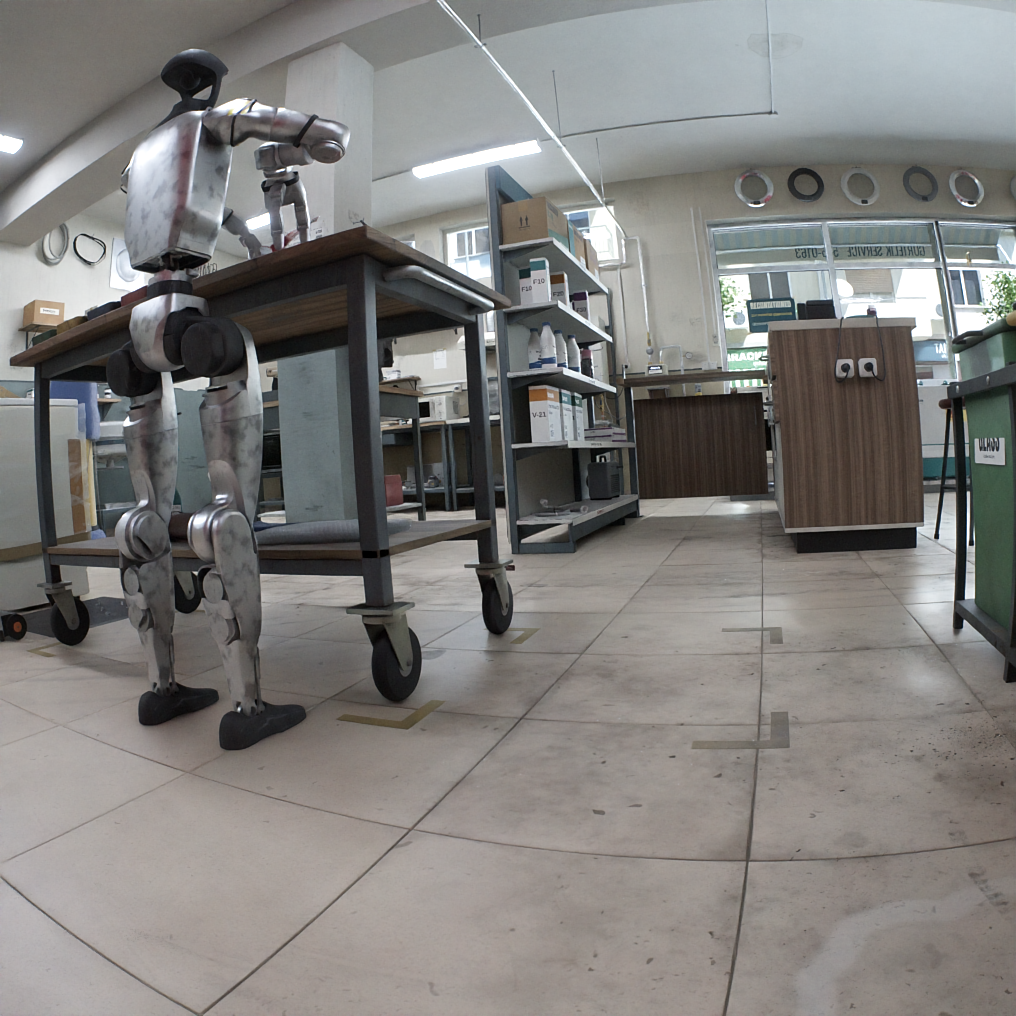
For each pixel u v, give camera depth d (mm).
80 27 2581
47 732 1000
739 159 5843
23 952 402
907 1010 340
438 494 7463
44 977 378
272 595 2478
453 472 6668
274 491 8244
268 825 764
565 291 3463
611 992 451
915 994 355
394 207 6893
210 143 997
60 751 924
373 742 1059
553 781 891
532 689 1301
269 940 522
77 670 1421
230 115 961
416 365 7440
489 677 1394
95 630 1876
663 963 482
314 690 1337
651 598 2062
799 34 3504
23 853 589
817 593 1895
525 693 1279
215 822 758
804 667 1256
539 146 5480
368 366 1182
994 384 986
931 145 4899
